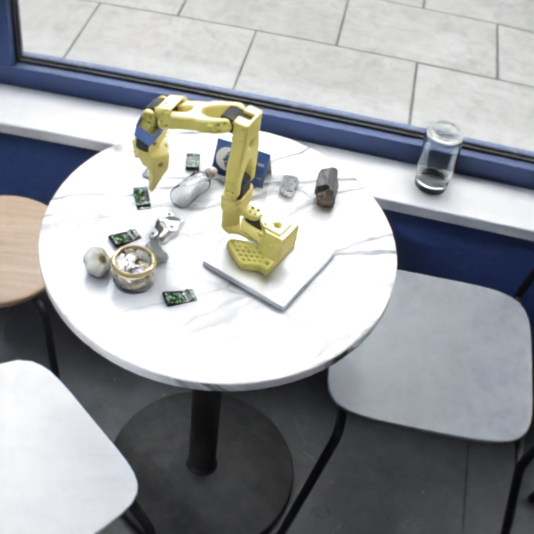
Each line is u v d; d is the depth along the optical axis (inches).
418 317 71.80
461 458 84.27
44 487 58.44
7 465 59.28
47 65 80.31
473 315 72.44
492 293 74.15
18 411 62.23
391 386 66.84
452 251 79.95
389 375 67.56
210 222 60.62
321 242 60.32
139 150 56.16
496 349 70.31
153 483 78.26
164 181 62.97
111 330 53.58
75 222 59.43
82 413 63.26
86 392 85.41
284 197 63.01
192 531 75.67
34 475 58.99
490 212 75.51
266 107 79.05
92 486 58.83
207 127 52.27
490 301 73.57
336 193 62.43
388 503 80.32
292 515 73.04
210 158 65.11
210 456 77.34
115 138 77.40
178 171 63.82
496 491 82.09
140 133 54.93
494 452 85.05
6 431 61.05
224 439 81.92
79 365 87.47
